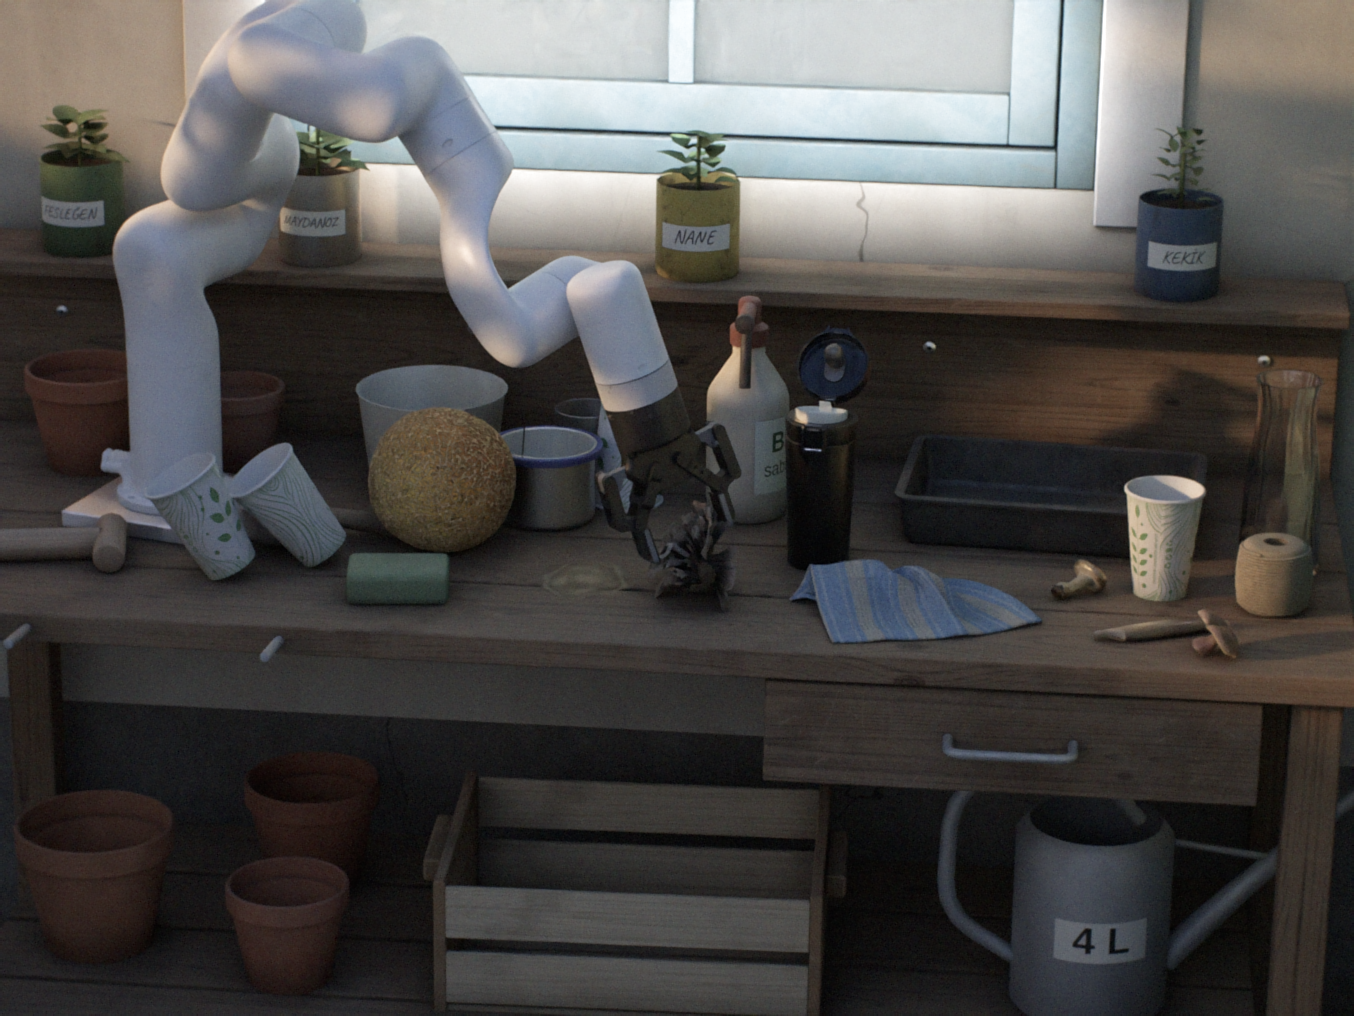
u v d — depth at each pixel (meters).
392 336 4.271
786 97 4.187
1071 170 4.172
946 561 3.953
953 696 3.720
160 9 4.208
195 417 3.990
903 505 3.986
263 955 4.050
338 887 4.111
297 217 4.144
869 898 4.313
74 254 4.182
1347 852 4.391
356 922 4.240
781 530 4.036
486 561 3.937
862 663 3.709
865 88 4.184
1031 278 4.152
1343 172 4.131
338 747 4.479
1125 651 3.723
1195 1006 4.072
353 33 3.798
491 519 3.922
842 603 3.799
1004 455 4.149
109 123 4.257
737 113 4.198
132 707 4.489
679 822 4.256
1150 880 3.973
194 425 3.992
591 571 3.912
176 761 4.506
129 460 4.036
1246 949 4.202
